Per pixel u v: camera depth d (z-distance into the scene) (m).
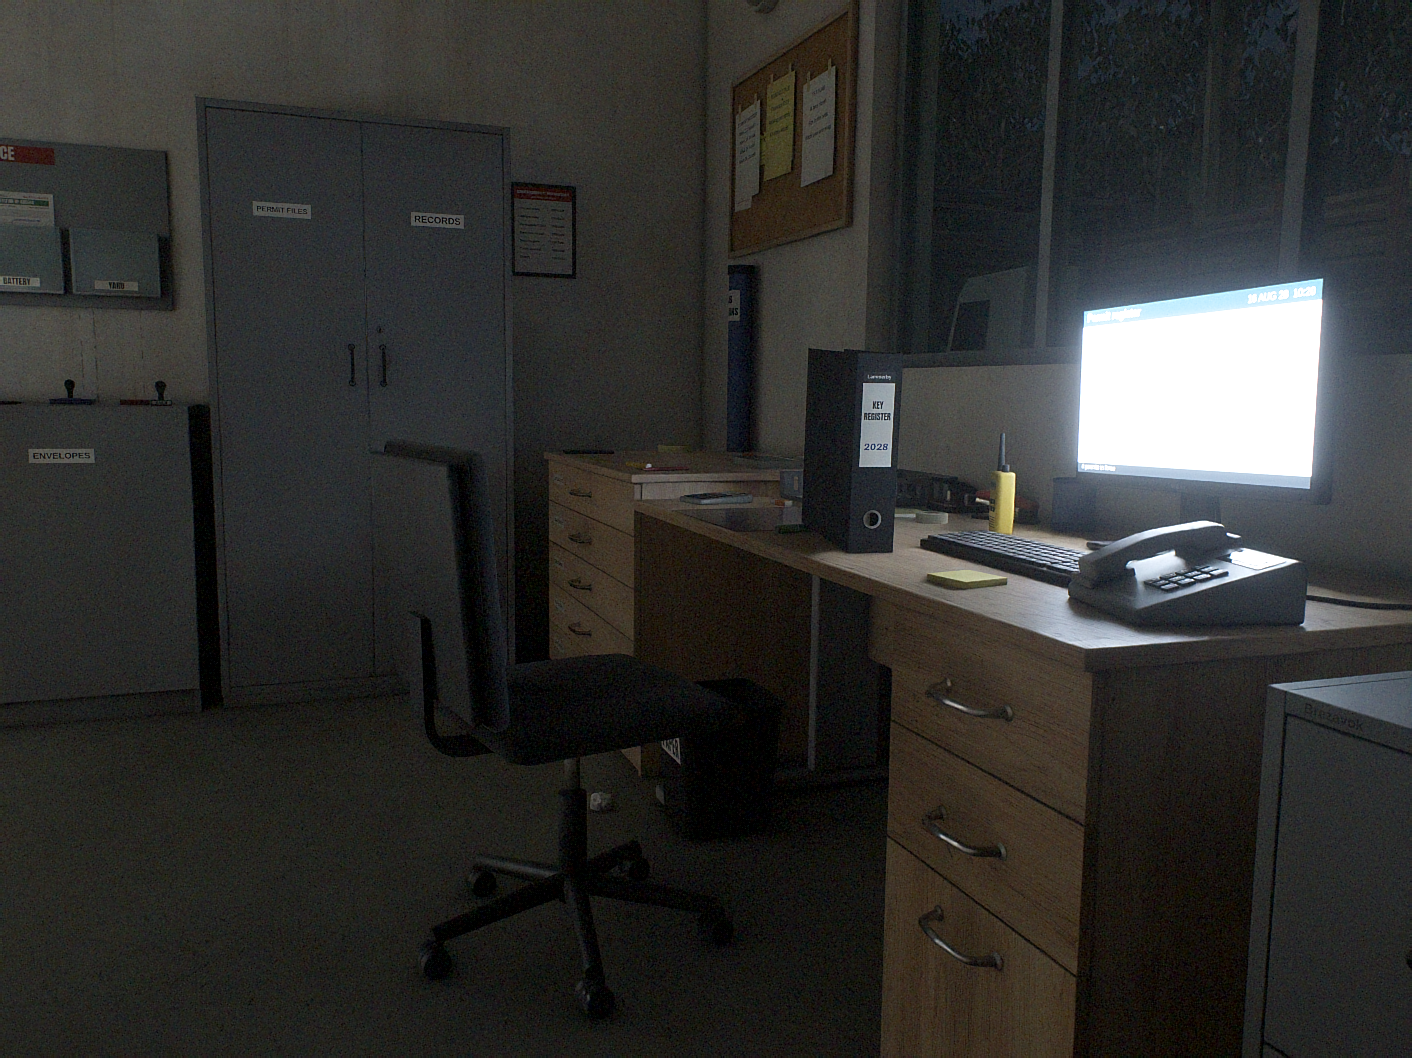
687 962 1.948
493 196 3.534
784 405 3.619
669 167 4.181
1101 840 1.193
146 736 3.162
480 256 3.542
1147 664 1.174
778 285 3.634
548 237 4.050
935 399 2.776
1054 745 1.227
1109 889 1.205
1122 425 1.922
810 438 2.009
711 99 4.143
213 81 3.627
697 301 4.281
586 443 4.196
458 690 1.712
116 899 2.167
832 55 3.200
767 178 3.620
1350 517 1.705
